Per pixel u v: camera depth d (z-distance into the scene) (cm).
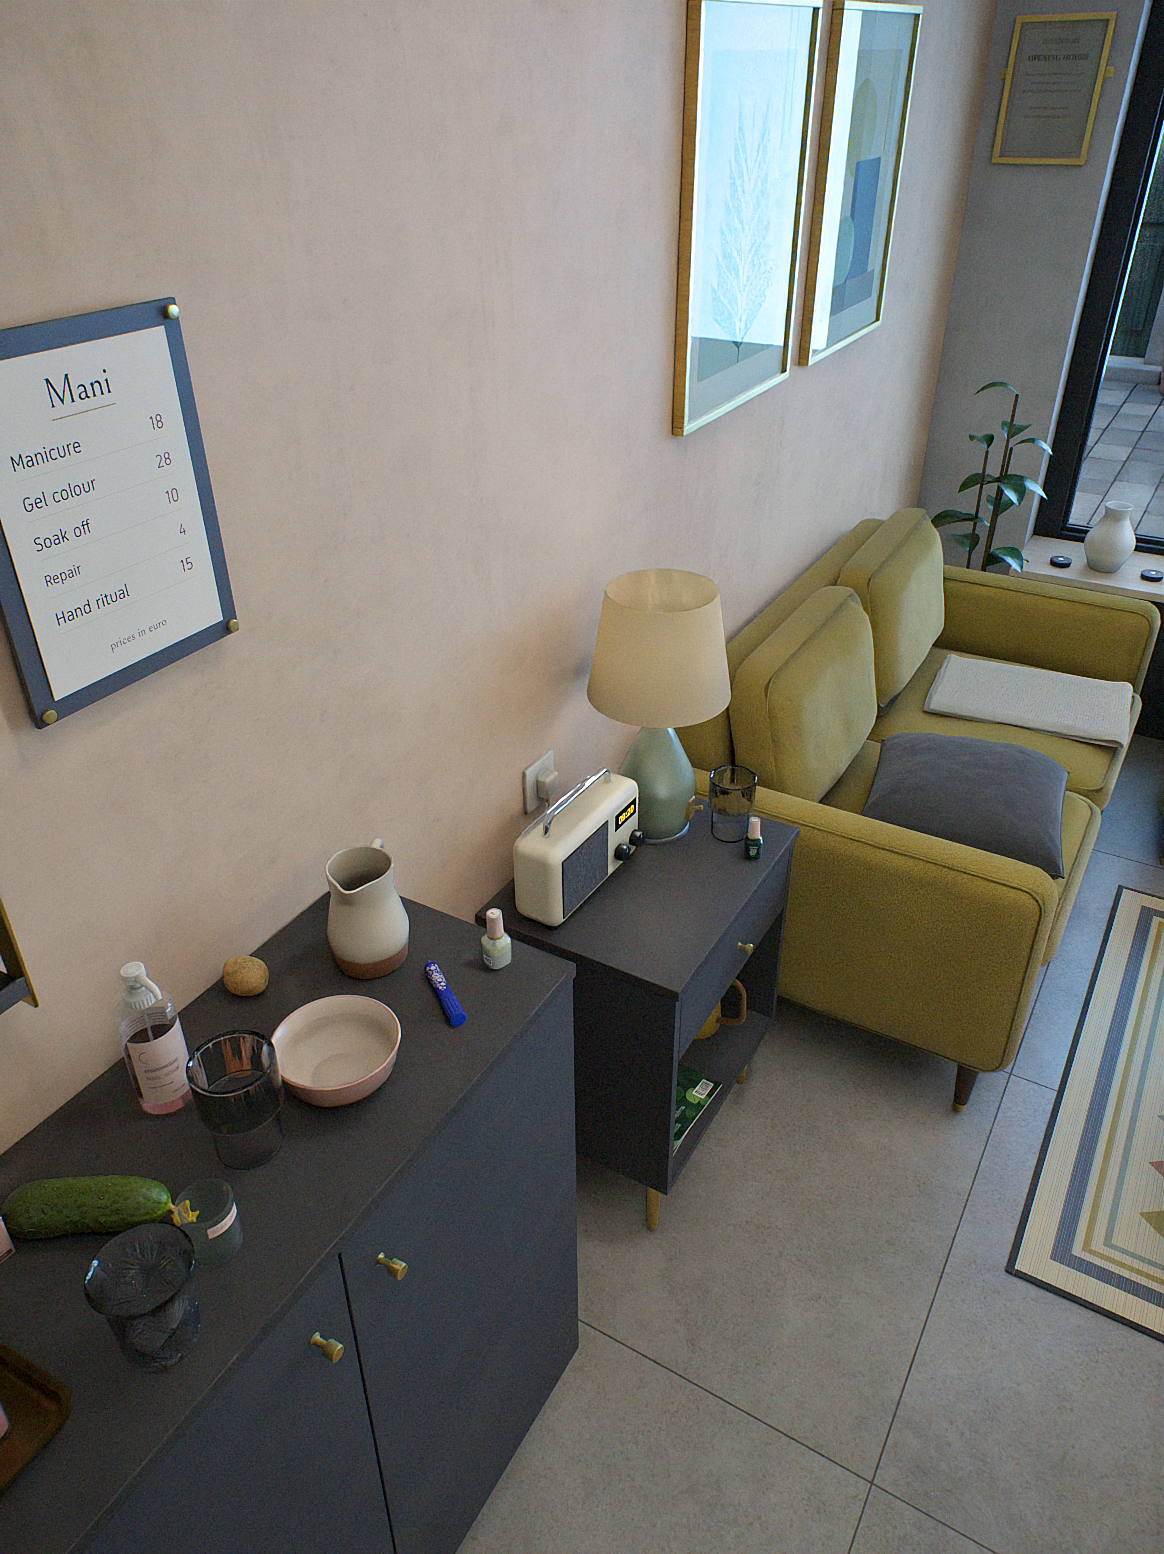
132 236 97.0
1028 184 309.7
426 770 157.6
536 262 148.6
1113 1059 233.9
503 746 174.6
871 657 243.2
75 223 92.3
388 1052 118.1
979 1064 209.3
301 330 116.2
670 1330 185.2
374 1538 127.1
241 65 102.0
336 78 111.8
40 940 108.0
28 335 89.5
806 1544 159.0
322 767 137.6
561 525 172.1
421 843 161.5
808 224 225.0
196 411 105.3
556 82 142.4
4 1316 96.3
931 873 195.1
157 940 121.3
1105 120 295.0
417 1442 130.4
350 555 131.8
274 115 106.5
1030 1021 243.8
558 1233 153.0
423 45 120.8
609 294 166.6
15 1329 95.3
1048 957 207.4
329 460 124.6
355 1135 111.7
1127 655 286.3
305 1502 110.8
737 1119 221.6
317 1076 117.3
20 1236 100.7
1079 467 348.8
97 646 102.4
